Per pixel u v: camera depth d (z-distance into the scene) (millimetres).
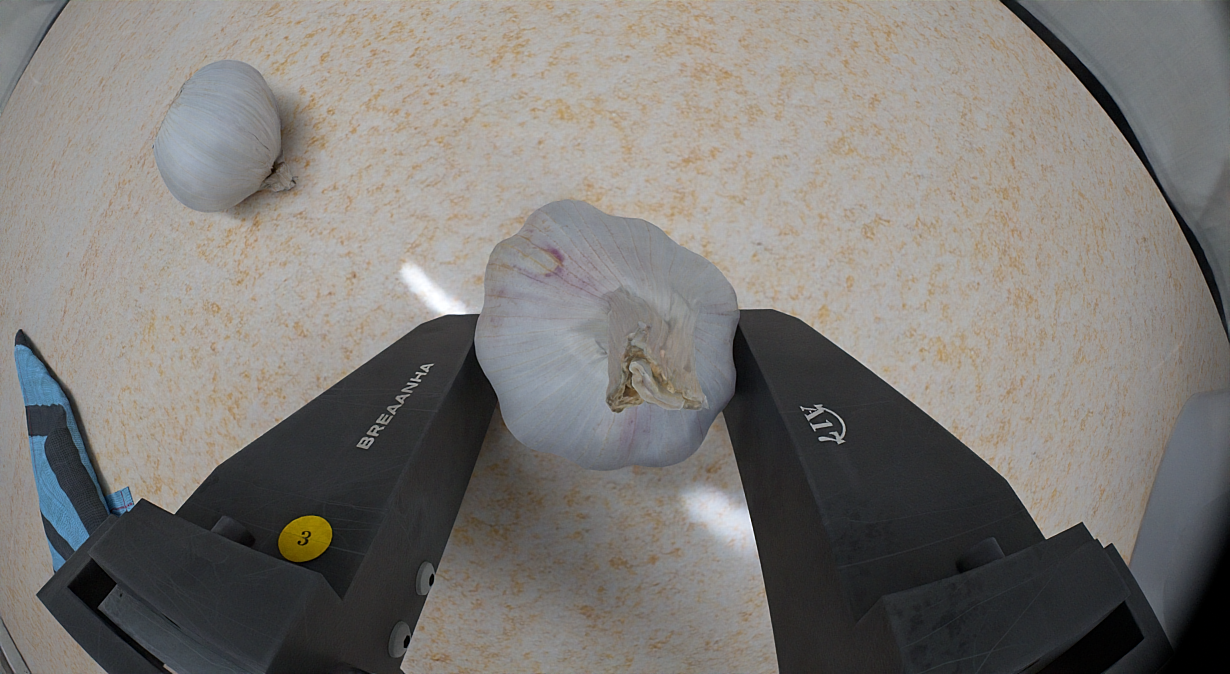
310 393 126
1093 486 56
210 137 108
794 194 112
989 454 79
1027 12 126
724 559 94
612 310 68
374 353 125
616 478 105
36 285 176
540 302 76
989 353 86
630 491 104
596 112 129
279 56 162
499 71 138
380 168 138
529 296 78
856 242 105
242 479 57
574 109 130
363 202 137
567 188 125
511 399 79
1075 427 67
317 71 155
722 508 97
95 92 201
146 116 177
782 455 56
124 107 185
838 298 103
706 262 82
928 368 92
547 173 127
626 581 97
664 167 121
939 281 96
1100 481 55
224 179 118
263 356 132
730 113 121
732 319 76
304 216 140
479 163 132
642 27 133
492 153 132
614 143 126
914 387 92
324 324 130
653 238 80
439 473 70
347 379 83
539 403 74
